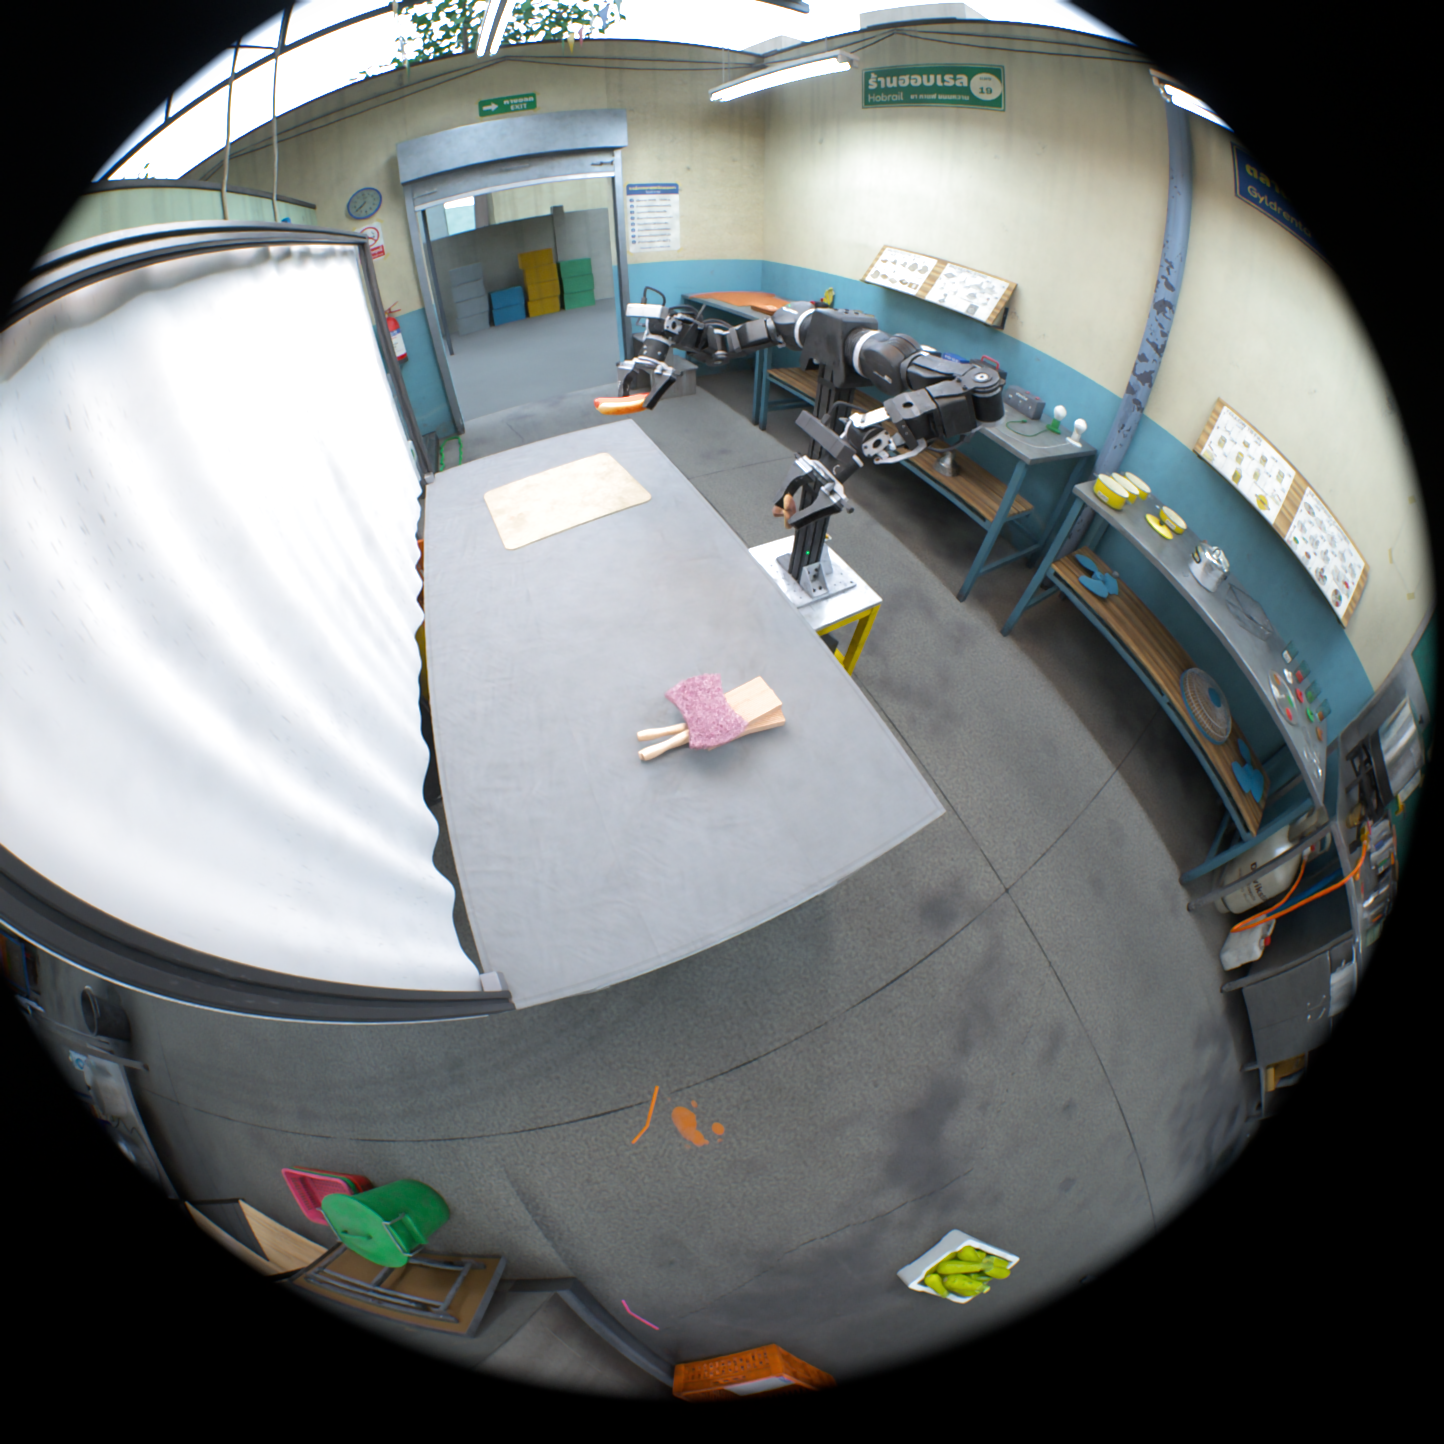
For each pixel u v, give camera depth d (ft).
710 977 3.533
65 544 0.304
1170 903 3.073
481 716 2.608
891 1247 1.278
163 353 0.531
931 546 7.216
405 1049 2.839
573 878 2.033
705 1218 1.869
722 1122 2.605
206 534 0.897
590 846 2.137
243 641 1.031
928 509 7.935
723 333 3.230
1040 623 6.096
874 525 7.547
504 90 4.228
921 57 2.343
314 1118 1.955
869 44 2.563
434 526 3.871
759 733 2.520
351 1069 2.537
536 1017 3.246
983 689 5.380
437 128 4.443
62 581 0.290
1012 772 4.614
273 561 1.272
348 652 1.839
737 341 3.155
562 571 3.383
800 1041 3.087
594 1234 1.685
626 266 8.948
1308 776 1.348
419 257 6.729
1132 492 3.924
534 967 1.748
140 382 0.475
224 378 0.926
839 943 3.662
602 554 3.490
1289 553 2.123
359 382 2.668
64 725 0.274
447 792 2.298
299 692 1.348
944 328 6.570
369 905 1.248
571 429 10.151
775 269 9.850
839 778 2.332
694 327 2.837
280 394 1.395
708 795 2.303
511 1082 2.791
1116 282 3.082
